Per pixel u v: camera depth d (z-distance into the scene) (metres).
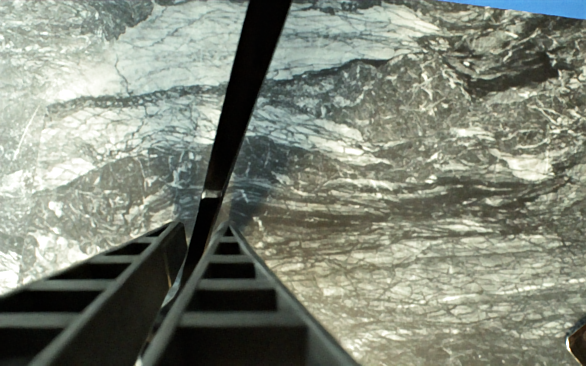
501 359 0.121
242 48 0.097
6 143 0.126
